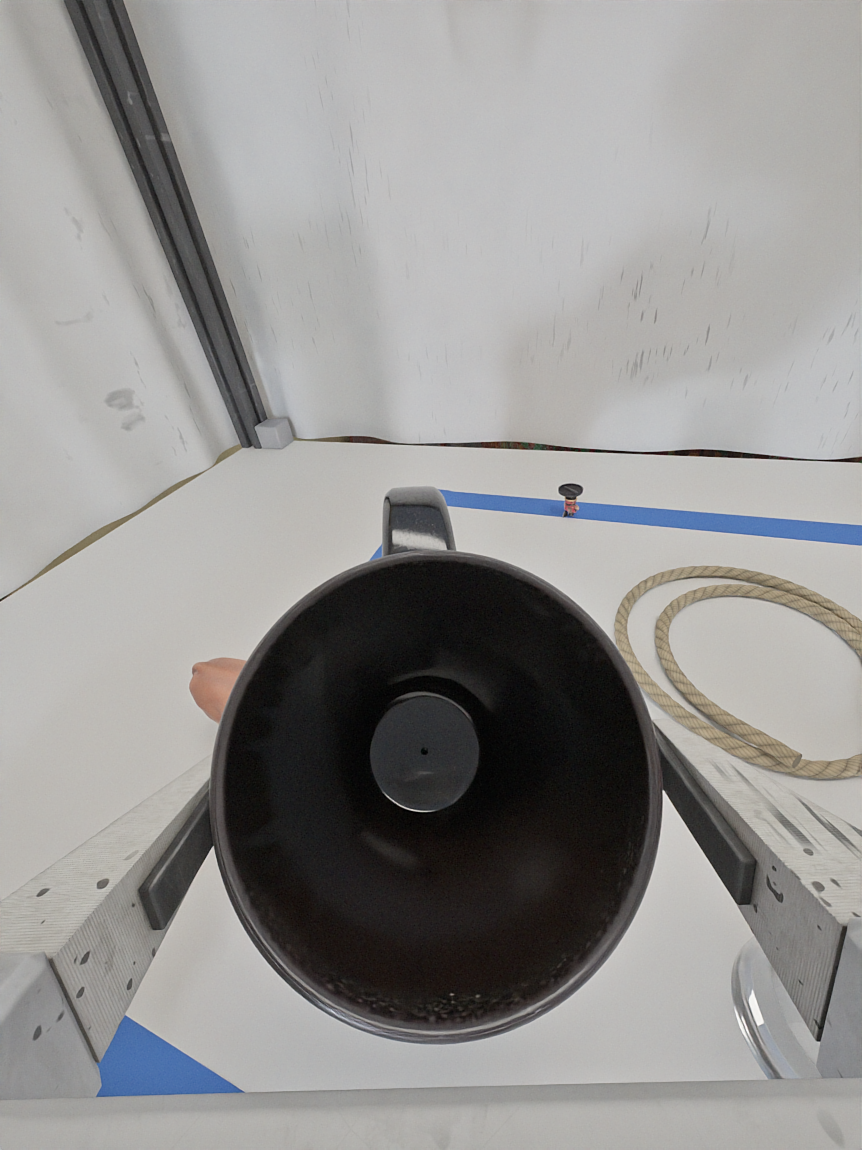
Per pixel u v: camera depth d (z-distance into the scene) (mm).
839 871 53
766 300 449
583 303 499
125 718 327
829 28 340
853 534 398
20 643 407
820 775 239
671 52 368
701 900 208
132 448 585
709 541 413
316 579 434
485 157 457
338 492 573
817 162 383
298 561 461
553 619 96
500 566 91
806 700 280
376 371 629
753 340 473
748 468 507
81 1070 52
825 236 407
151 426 605
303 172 521
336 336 631
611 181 430
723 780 70
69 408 507
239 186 541
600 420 566
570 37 388
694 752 78
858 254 404
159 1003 200
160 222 549
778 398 492
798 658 304
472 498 523
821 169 385
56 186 467
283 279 595
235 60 471
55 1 453
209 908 227
